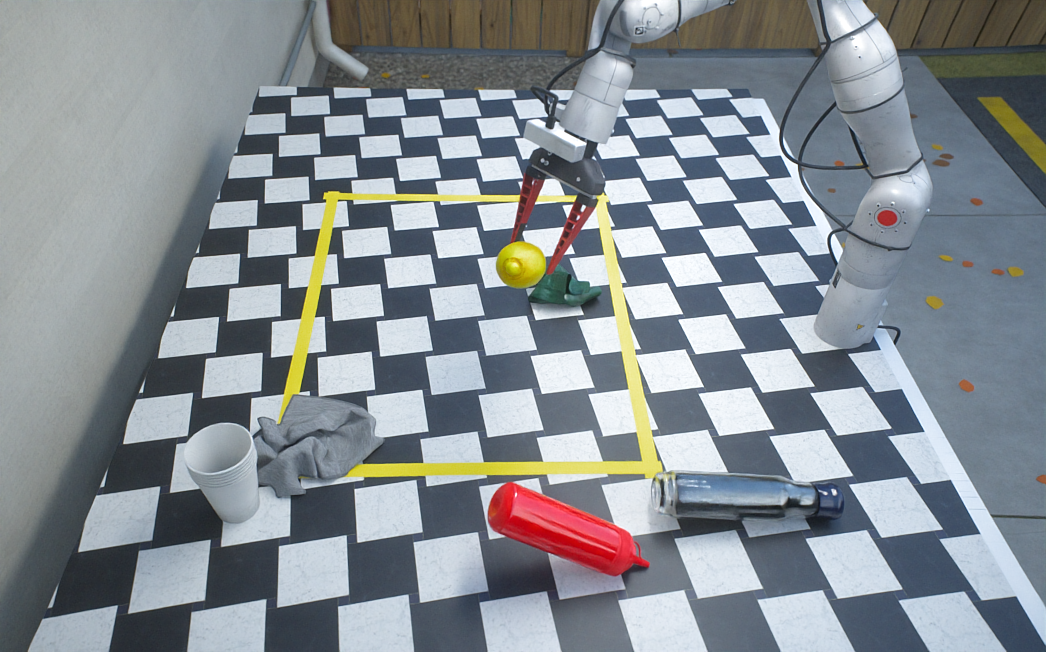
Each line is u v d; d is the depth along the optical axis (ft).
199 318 5.007
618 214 5.906
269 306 5.100
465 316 5.076
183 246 6.963
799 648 3.587
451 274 5.372
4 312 4.530
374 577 3.772
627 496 4.123
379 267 5.406
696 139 6.678
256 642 3.549
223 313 5.044
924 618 3.709
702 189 6.156
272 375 4.676
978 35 13.464
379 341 4.896
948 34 13.407
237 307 5.087
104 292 5.607
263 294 5.181
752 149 6.576
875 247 4.439
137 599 3.687
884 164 4.402
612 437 4.397
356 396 4.571
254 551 3.861
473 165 6.339
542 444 4.350
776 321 5.102
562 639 3.580
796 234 5.763
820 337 4.989
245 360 4.758
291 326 4.974
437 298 5.194
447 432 4.396
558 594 3.730
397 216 5.828
